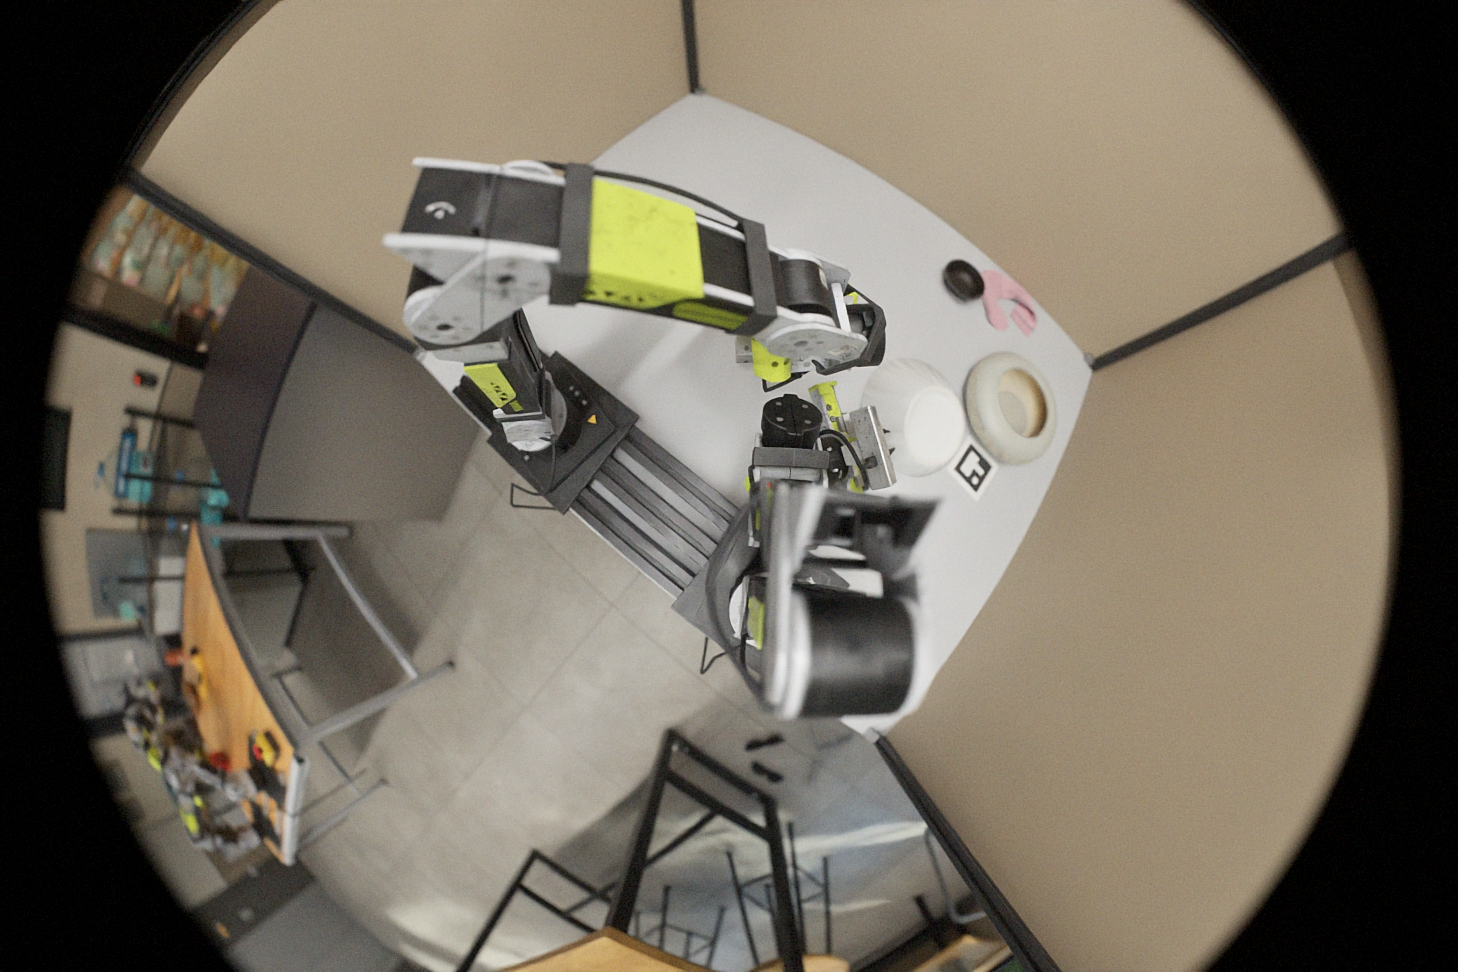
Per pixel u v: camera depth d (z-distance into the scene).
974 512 0.607
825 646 0.144
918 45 0.330
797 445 0.383
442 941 1.168
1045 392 0.553
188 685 0.451
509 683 1.340
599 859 1.268
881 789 1.281
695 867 1.262
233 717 0.486
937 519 0.147
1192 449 0.290
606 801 1.296
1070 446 0.599
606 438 0.568
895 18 0.302
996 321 0.628
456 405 1.222
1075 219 0.415
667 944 1.209
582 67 0.448
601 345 0.638
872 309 0.331
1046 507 0.583
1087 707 0.282
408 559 1.382
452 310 0.177
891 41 0.350
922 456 0.549
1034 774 0.285
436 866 1.248
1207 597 0.196
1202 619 0.191
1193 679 0.169
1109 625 0.321
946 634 0.592
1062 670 0.352
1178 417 0.334
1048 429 0.549
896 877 1.230
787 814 1.281
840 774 1.292
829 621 0.151
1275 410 0.144
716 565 0.220
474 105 0.370
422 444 1.128
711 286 0.220
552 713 1.329
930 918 1.020
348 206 0.325
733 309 0.234
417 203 0.124
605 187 0.182
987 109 0.365
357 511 0.921
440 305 0.169
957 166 0.512
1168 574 0.266
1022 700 0.382
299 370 0.570
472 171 0.139
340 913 1.073
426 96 0.292
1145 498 0.356
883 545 0.198
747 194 0.659
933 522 0.149
